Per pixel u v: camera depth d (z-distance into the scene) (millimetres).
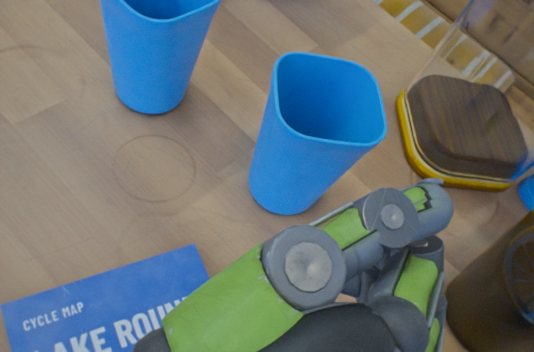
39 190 312
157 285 294
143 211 323
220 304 118
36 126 335
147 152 347
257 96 400
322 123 336
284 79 302
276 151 282
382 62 462
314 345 116
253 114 389
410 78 461
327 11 481
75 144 336
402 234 143
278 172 296
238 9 450
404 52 479
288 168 288
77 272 292
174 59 312
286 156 279
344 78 306
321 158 276
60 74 362
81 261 296
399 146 412
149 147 349
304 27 460
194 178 345
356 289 195
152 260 301
